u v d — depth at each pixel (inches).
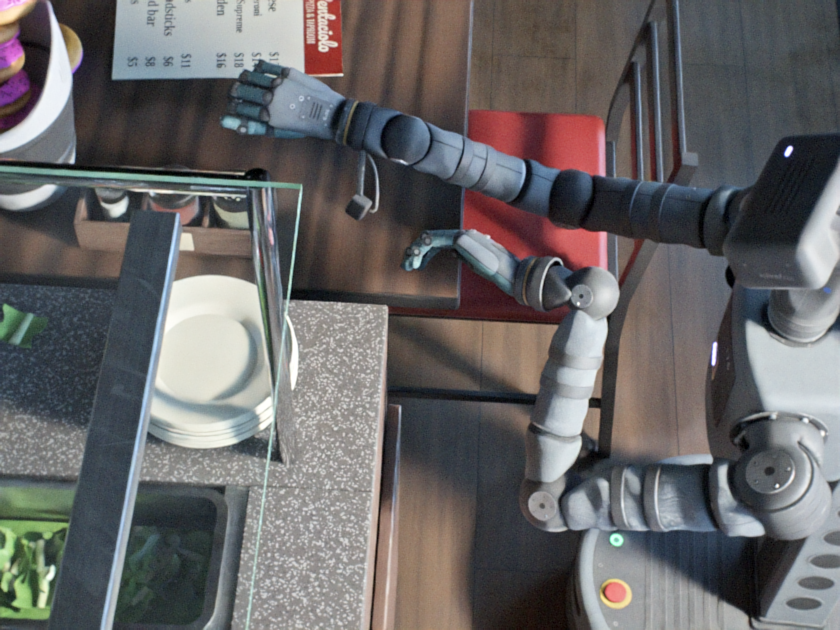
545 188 77.23
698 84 124.62
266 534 64.12
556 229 92.56
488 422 106.27
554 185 77.54
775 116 122.81
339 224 78.88
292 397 61.80
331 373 68.68
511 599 98.85
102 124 82.32
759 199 61.30
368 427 67.14
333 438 66.79
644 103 123.36
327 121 73.92
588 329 66.84
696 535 92.25
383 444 80.96
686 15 128.98
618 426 106.32
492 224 92.67
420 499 102.77
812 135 62.67
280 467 65.92
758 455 64.84
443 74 84.95
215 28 86.38
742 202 72.69
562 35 127.44
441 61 85.50
